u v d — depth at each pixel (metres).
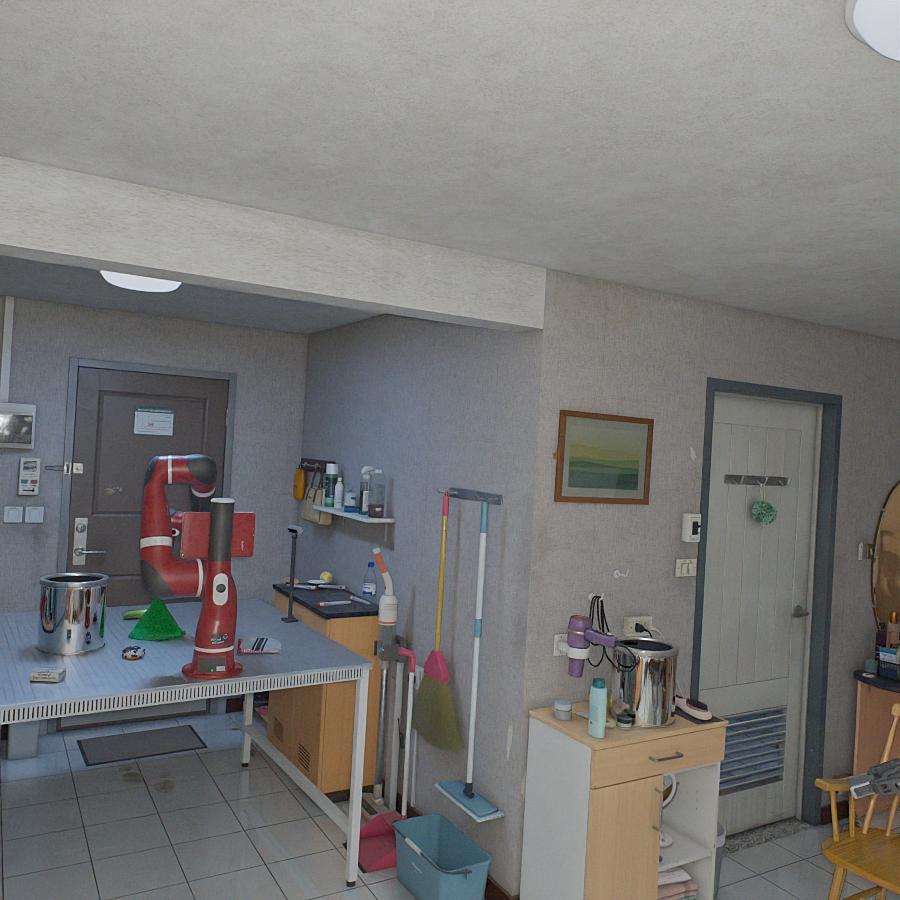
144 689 2.550
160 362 4.568
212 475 2.923
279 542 4.952
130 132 1.782
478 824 3.056
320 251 2.424
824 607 3.728
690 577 3.269
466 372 3.310
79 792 3.645
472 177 1.949
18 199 2.012
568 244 2.518
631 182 1.922
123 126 1.750
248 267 2.313
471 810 2.907
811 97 1.431
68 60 1.450
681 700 2.928
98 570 4.428
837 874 2.556
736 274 2.791
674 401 3.199
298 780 3.427
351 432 4.335
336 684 3.658
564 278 2.901
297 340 4.981
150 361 4.540
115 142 1.850
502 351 3.083
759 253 2.499
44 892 2.850
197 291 3.715
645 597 3.143
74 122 1.743
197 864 3.091
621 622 3.081
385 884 3.024
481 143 1.730
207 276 2.257
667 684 2.735
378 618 3.582
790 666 3.749
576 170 1.862
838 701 3.798
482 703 3.076
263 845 3.262
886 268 2.596
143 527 2.773
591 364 2.975
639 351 3.097
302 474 4.825
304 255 2.398
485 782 3.029
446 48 1.329
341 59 1.387
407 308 2.596
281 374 4.934
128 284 3.230
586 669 2.997
